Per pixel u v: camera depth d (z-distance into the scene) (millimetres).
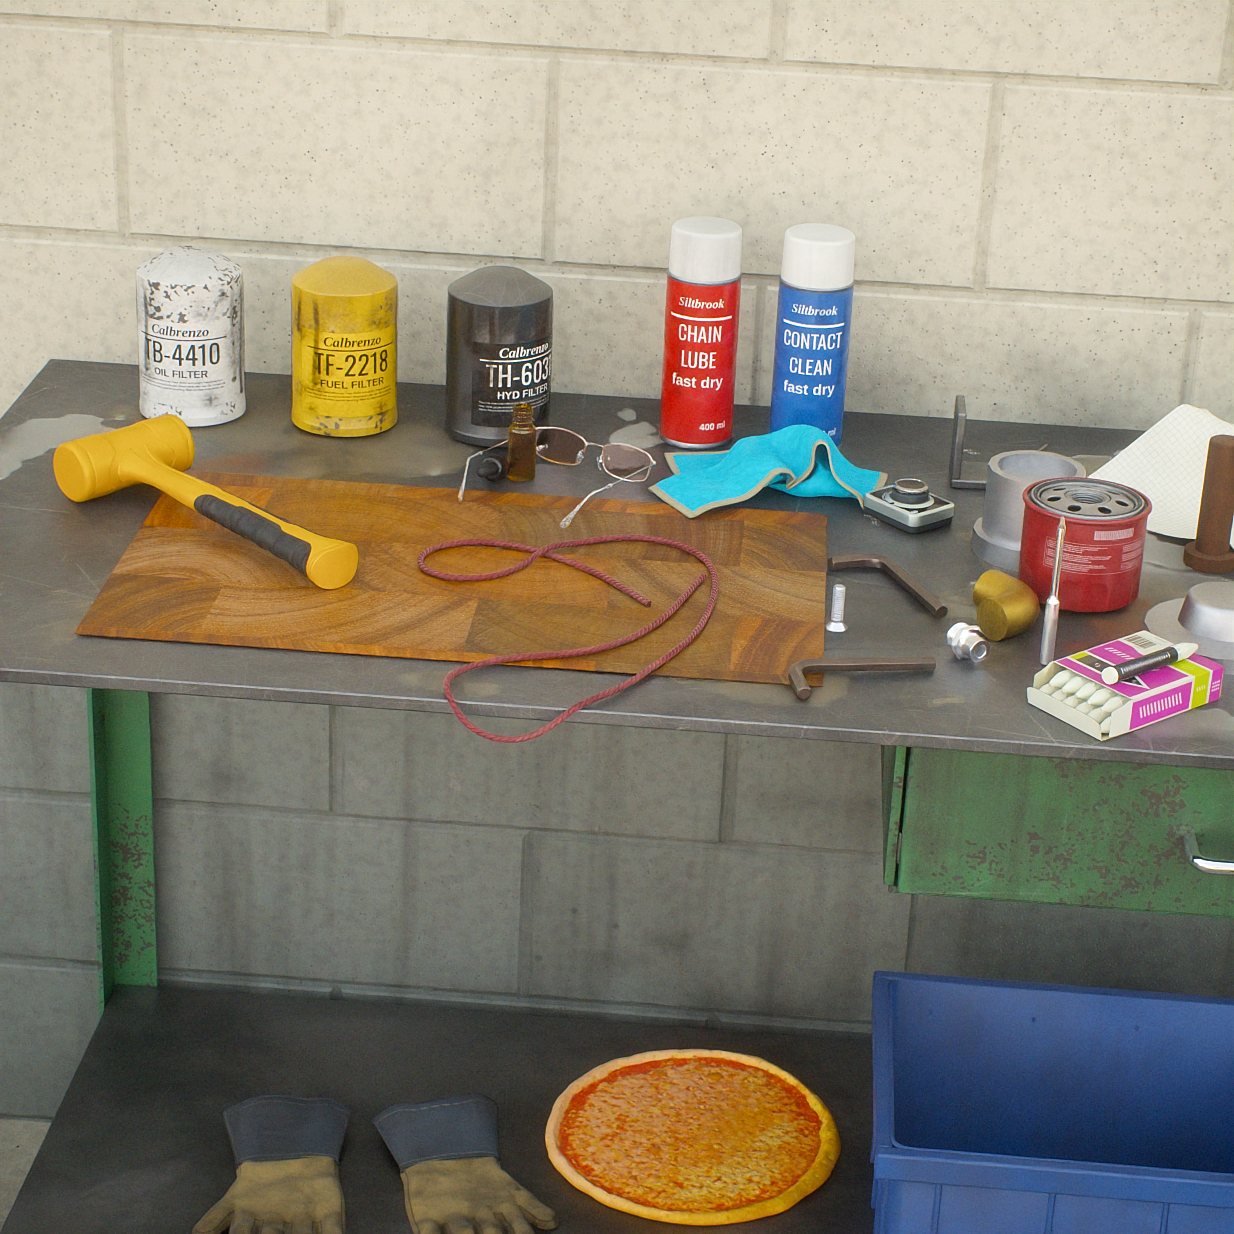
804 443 2396
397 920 2868
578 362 2605
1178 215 2504
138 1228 2515
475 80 2503
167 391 2465
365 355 2443
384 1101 2714
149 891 2847
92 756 2736
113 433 2316
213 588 2152
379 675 2026
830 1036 2883
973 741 1973
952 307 2555
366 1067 2768
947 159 2499
